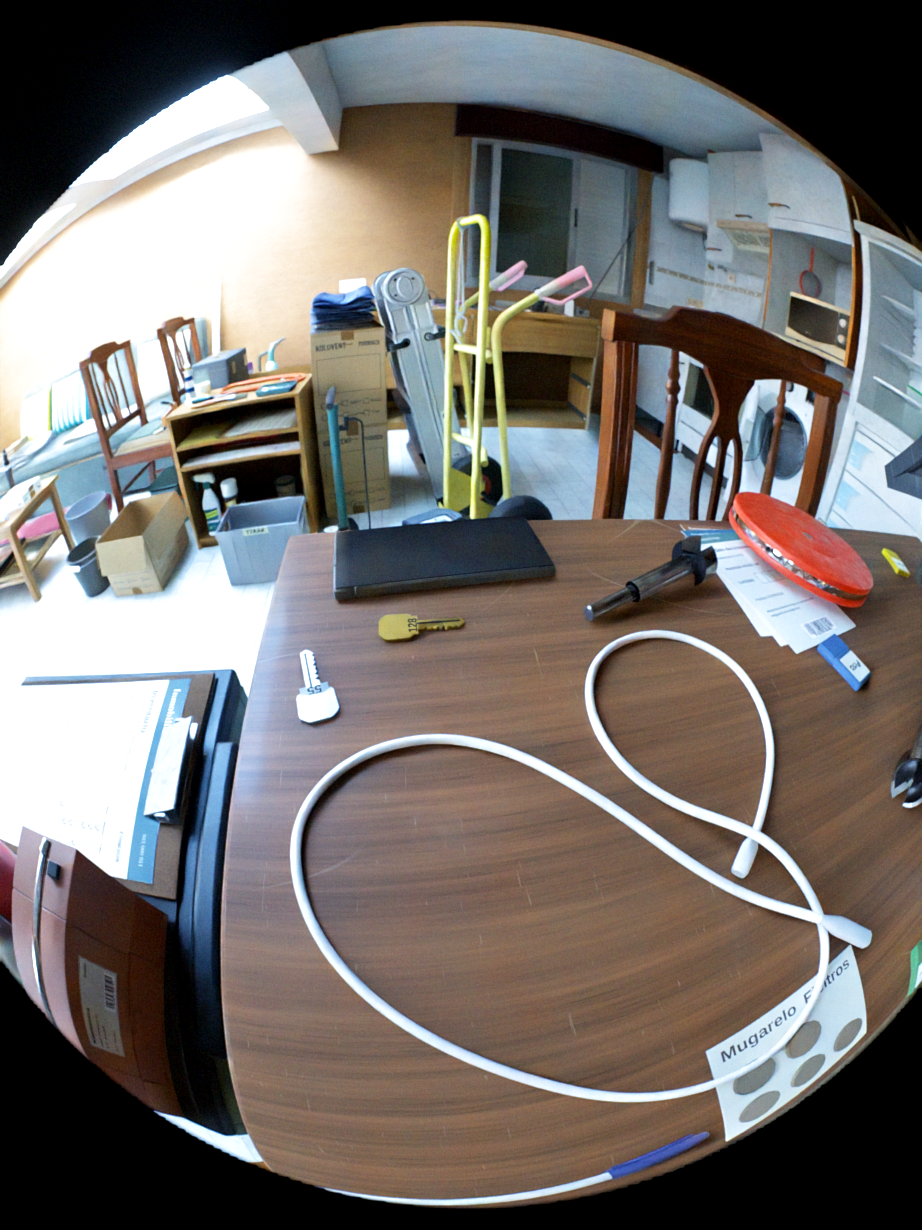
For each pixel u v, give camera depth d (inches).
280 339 96.24
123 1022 4.46
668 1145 2.15
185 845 10.98
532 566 12.49
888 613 12.41
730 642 11.00
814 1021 3.43
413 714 9.13
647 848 6.98
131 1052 3.79
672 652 10.67
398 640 10.64
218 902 9.59
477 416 51.78
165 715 14.23
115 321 81.04
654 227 90.55
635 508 81.42
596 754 8.51
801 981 4.37
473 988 5.22
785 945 5.07
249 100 38.57
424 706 9.29
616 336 17.97
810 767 7.94
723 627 11.44
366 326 57.73
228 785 12.46
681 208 76.70
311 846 6.85
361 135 65.38
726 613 11.90
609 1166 2.11
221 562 64.30
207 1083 5.10
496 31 17.68
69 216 40.68
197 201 66.08
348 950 5.55
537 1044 4.47
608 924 5.97
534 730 8.93
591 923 6.01
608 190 86.92
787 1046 3.27
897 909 4.61
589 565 13.30
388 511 76.22
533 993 5.15
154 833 10.77
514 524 14.15
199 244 75.91
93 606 55.38
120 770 12.16
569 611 11.70
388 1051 4.30
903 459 4.81
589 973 5.35
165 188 57.93
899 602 13.05
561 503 80.78
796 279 55.62
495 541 13.36
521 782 8.05
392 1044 4.41
